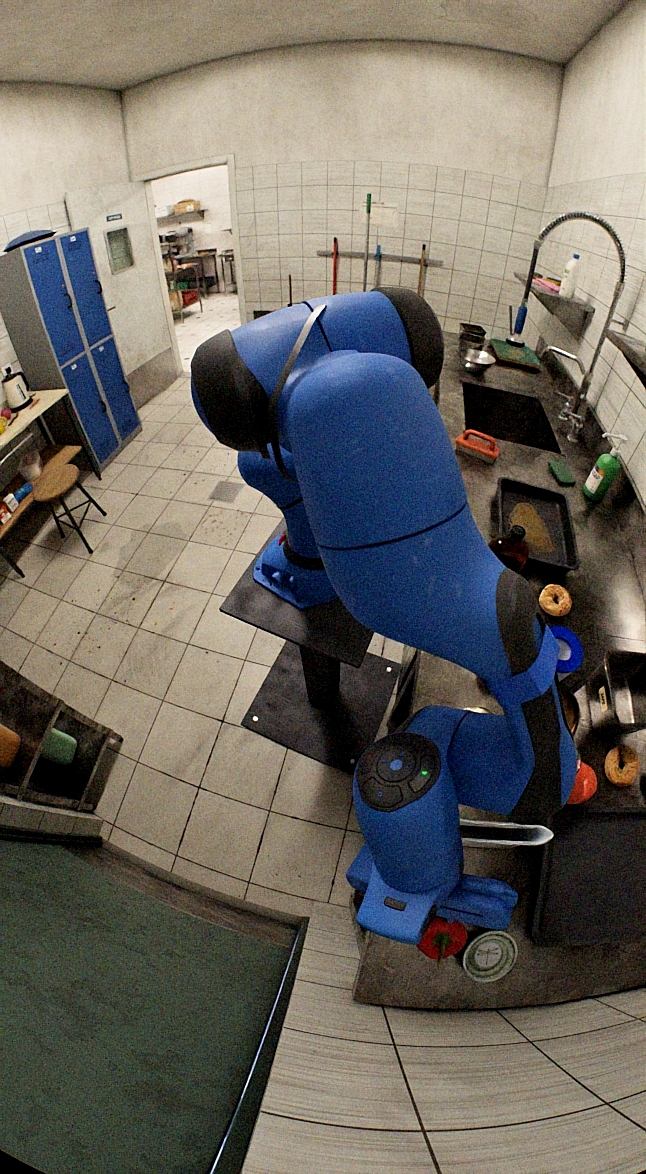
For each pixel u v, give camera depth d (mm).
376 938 406
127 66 977
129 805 1178
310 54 1180
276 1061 168
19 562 1948
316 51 1159
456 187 1848
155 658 1620
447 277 2399
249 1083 151
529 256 2093
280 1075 145
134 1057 151
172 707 1475
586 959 331
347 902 1005
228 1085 153
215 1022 290
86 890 607
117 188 1823
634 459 982
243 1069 191
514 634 216
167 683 1545
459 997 323
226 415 252
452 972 357
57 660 1559
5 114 731
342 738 1419
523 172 1625
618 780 531
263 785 1292
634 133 620
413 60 1145
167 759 1325
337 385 195
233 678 1584
